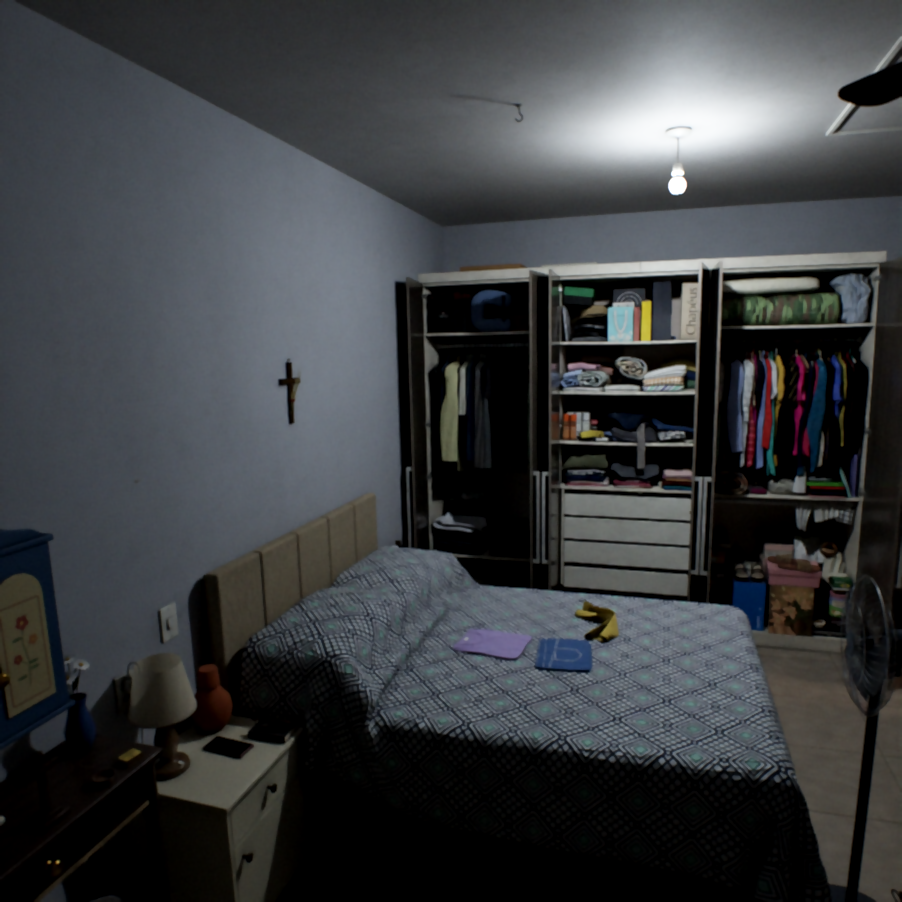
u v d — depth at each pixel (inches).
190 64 80.45
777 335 171.51
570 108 99.05
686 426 181.77
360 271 142.03
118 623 80.01
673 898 81.03
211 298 95.18
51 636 62.43
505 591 135.89
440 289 185.65
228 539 100.68
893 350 136.85
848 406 151.47
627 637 112.90
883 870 92.45
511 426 181.84
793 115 102.56
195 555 93.46
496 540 185.68
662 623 118.24
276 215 110.51
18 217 65.63
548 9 69.36
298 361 118.82
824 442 157.11
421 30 73.58
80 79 71.96
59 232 70.36
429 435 183.58
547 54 80.35
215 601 93.57
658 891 81.47
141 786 68.61
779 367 155.78
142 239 81.96
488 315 177.07
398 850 91.93
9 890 53.83
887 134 111.77
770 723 85.32
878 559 143.00
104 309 76.66
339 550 128.86
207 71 82.69
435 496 189.99
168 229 86.28
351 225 137.25
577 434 173.78
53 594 62.57
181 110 87.66
